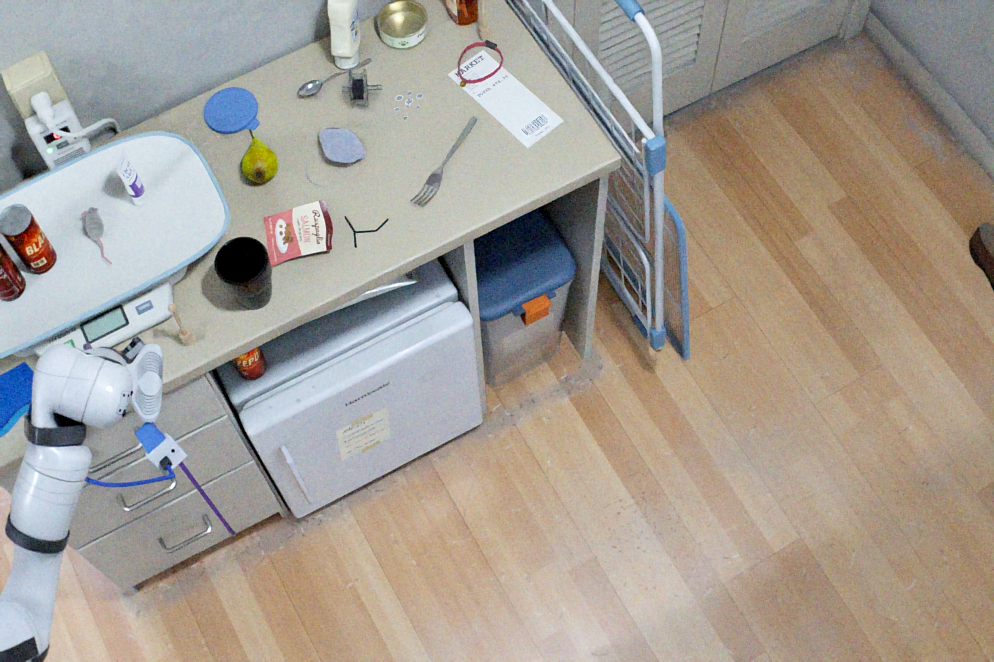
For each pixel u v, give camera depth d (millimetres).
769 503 2453
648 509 2457
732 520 2440
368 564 2422
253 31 1945
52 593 1252
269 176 1860
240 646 2348
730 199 2793
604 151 1901
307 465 2226
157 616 2379
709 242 2742
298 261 1826
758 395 2565
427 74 1982
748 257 2721
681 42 2670
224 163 1914
